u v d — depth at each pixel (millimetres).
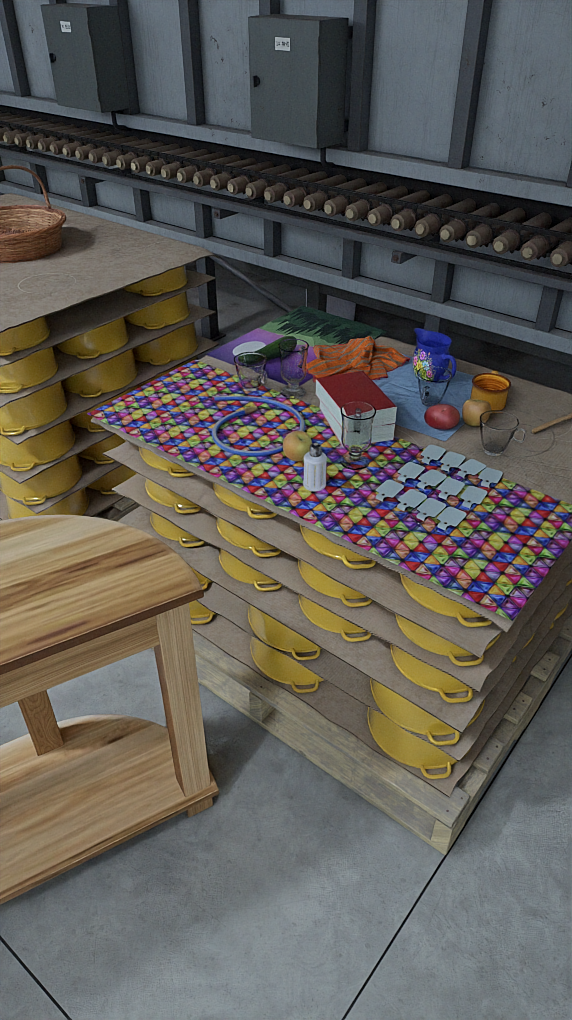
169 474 1841
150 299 2387
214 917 1599
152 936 1568
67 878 1667
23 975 1508
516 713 1866
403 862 1697
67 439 2342
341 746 1787
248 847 1725
